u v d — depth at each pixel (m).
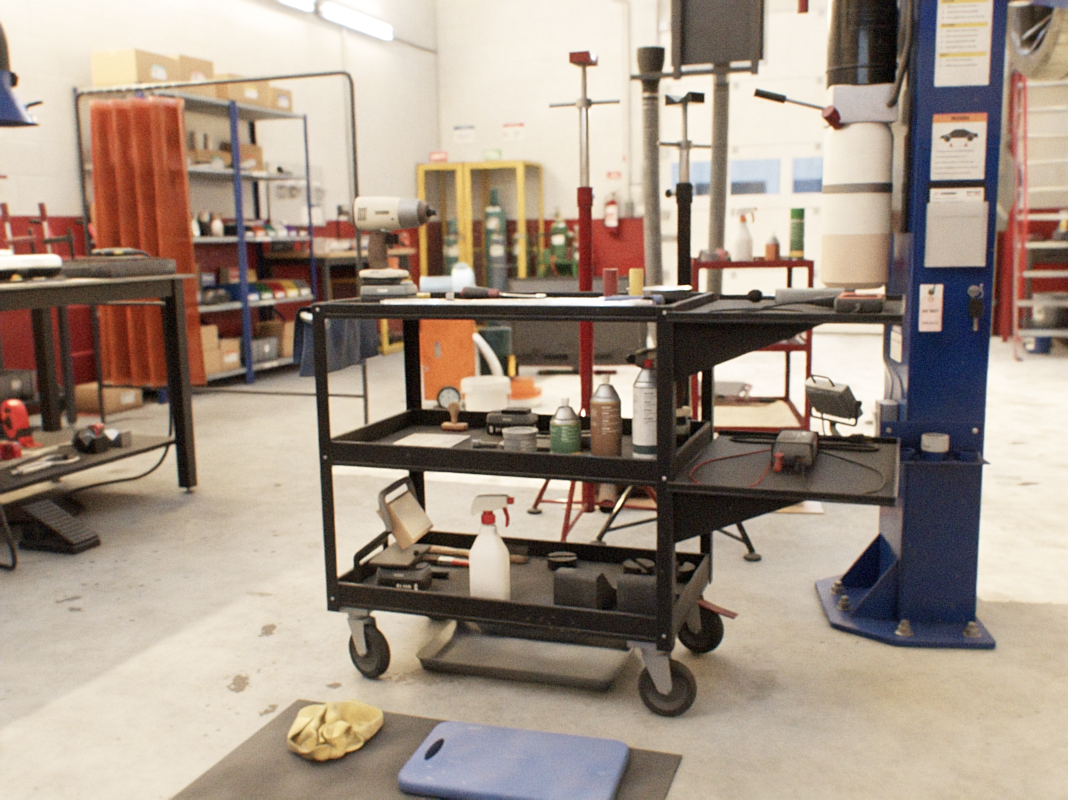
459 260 10.756
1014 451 4.734
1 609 2.914
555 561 2.557
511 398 6.065
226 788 1.931
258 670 2.472
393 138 10.299
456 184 11.297
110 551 3.442
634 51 10.439
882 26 2.507
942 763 1.989
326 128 9.124
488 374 6.113
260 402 6.531
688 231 3.282
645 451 2.123
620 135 10.617
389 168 10.244
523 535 3.544
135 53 6.245
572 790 1.851
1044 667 2.413
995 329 9.725
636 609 2.186
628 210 10.653
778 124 10.032
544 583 2.474
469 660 2.499
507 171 11.080
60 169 6.302
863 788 1.905
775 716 2.193
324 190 9.130
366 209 2.318
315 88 8.933
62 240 4.186
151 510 3.958
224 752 2.079
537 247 10.416
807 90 9.897
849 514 3.736
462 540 2.754
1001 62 2.418
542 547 2.679
